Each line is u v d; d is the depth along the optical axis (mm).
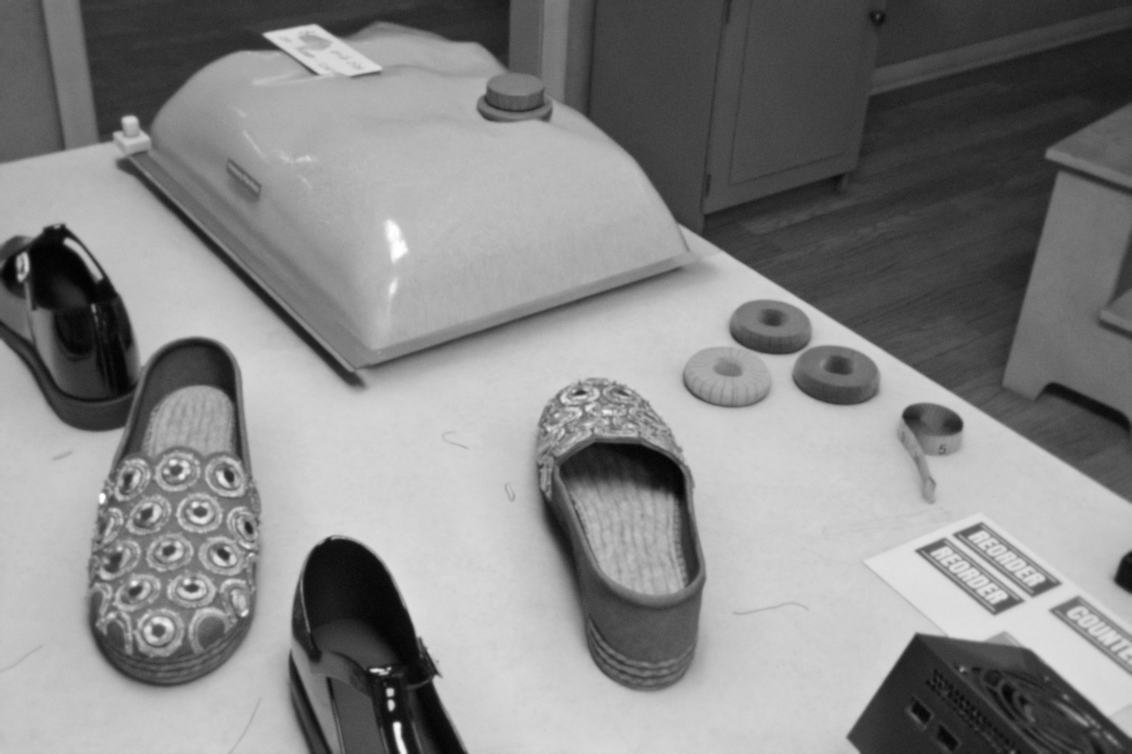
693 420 958
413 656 700
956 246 3185
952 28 4058
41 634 755
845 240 3182
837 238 3188
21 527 828
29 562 803
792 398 987
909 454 936
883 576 829
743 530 860
